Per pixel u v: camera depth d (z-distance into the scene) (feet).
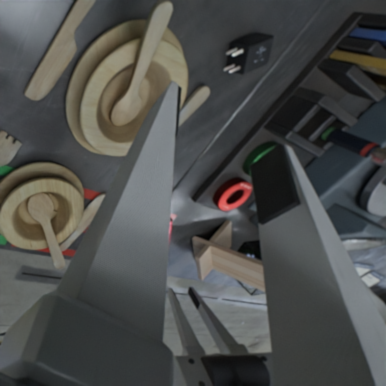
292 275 0.253
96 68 0.871
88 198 1.345
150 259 0.167
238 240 1.823
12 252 5.661
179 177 1.371
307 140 1.169
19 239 1.280
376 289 2.879
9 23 0.840
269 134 1.255
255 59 0.965
